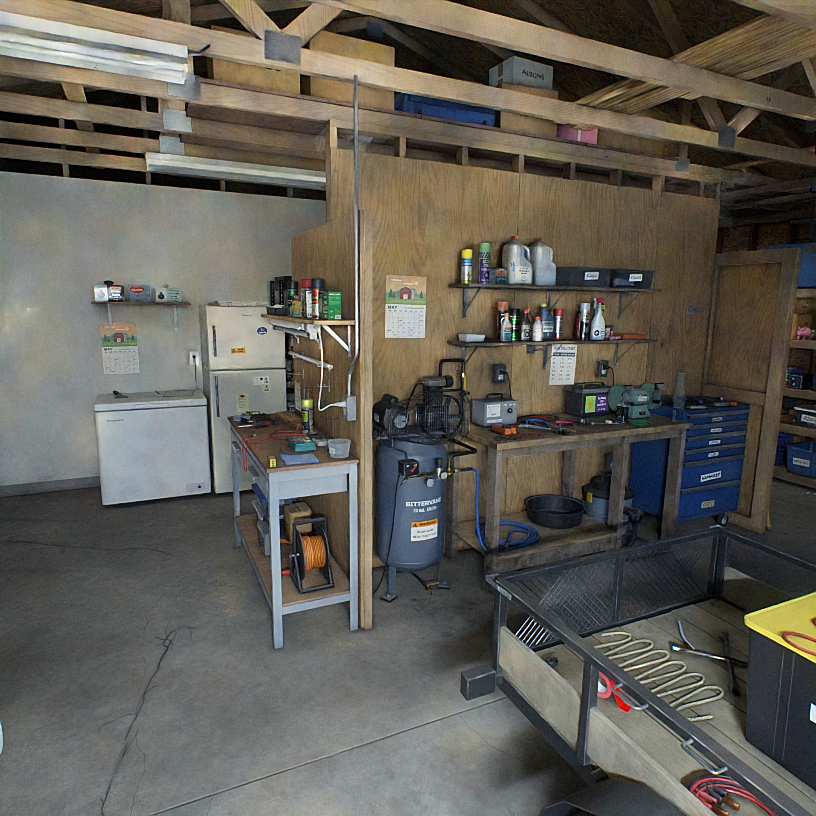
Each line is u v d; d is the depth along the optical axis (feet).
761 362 13.698
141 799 6.270
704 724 5.491
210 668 8.517
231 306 15.357
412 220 10.875
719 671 6.293
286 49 7.782
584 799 4.338
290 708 7.704
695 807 4.035
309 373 11.509
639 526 14.248
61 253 15.332
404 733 7.286
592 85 16.086
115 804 6.204
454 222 11.254
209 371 15.301
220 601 10.417
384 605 10.360
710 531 7.664
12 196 14.680
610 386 13.718
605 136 13.214
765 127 15.548
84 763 6.745
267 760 6.827
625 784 4.448
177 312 16.785
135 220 15.937
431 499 10.280
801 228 18.692
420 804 6.257
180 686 8.112
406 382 11.391
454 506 11.983
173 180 16.587
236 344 15.373
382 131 10.386
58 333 15.607
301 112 9.892
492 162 13.828
